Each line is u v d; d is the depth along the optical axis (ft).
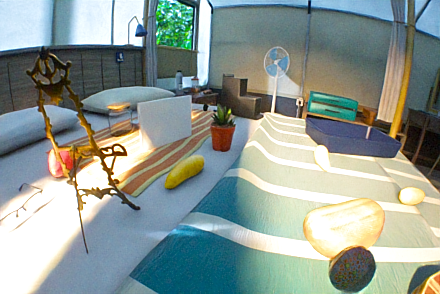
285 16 6.734
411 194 1.070
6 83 1.905
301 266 0.777
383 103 2.973
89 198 1.137
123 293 0.533
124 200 1.021
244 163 1.509
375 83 6.174
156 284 0.621
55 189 1.151
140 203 1.168
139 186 1.324
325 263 0.779
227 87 3.375
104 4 3.436
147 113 1.768
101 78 3.880
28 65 2.208
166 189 1.339
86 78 3.508
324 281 0.686
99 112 3.209
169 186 1.285
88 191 0.912
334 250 0.698
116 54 4.024
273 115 3.650
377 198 1.261
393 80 2.676
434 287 0.402
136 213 1.078
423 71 4.921
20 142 1.629
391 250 0.778
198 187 1.392
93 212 1.023
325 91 7.275
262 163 1.646
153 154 1.835
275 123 3.067
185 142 2.169
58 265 0.629
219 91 9.287
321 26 6.304
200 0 6.629
